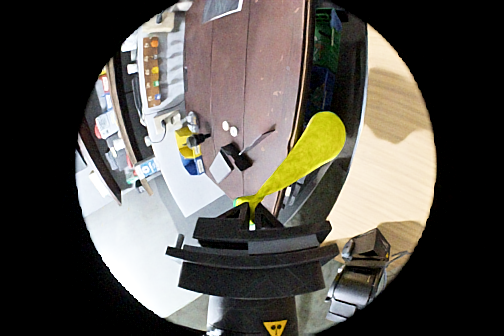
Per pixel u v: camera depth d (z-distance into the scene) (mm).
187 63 353
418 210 113
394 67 85
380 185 176
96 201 572
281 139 233
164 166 550
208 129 410
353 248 217
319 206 612
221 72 261
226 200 954
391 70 92
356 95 618
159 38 248
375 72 113
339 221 275
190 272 51
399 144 128
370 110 150
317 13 389
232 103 281
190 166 624
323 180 749
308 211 578
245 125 282
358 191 217
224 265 54
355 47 445
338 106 749
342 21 379
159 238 614
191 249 67
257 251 63
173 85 412
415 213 119
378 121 146
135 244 517
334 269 391
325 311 250
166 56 316
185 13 234
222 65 248
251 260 57
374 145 166
